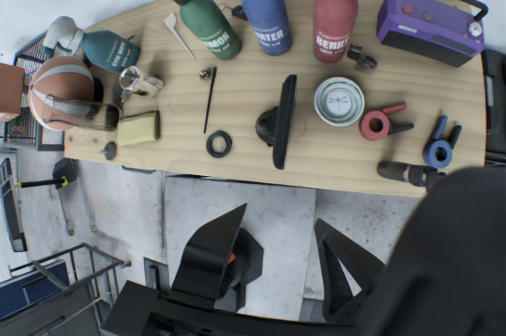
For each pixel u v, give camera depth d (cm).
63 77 40.7
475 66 29.7
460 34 22.7
